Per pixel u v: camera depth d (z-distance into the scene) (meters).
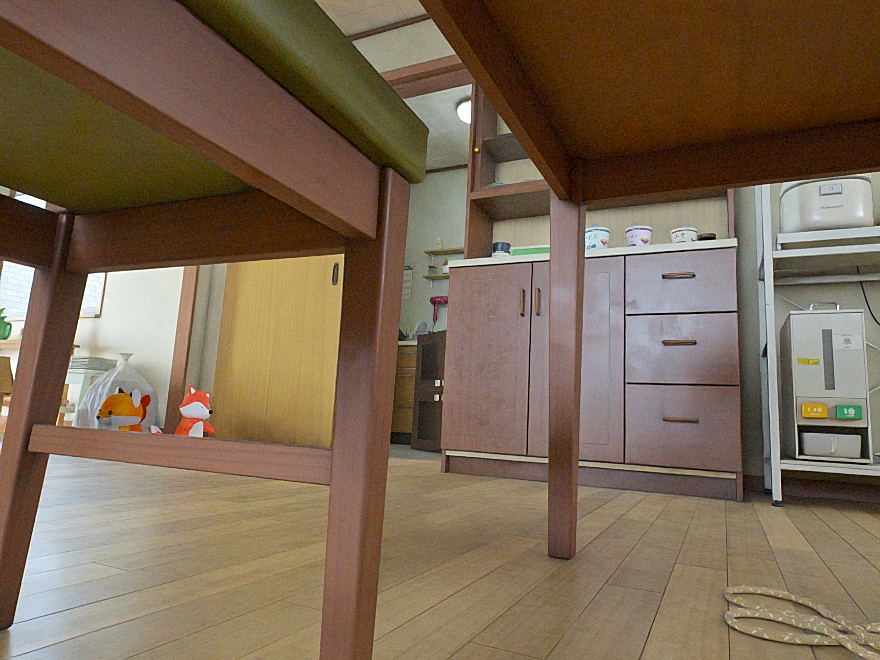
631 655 0.543
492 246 2.687
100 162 0.432
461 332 2.301
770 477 2.111
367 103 0.358
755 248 2.297
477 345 2.262
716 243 1.941
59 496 1.255
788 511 1.647
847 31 0.662
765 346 1.976
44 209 0.542
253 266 3.401
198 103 0.261
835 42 0.681
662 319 1.981
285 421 3.113
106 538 0.895
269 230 0.455
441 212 5.084
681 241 2.075
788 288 2.224
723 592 0.752
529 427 2.120
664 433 1.919
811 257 2.023
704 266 1.950
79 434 0.506
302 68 0.304
